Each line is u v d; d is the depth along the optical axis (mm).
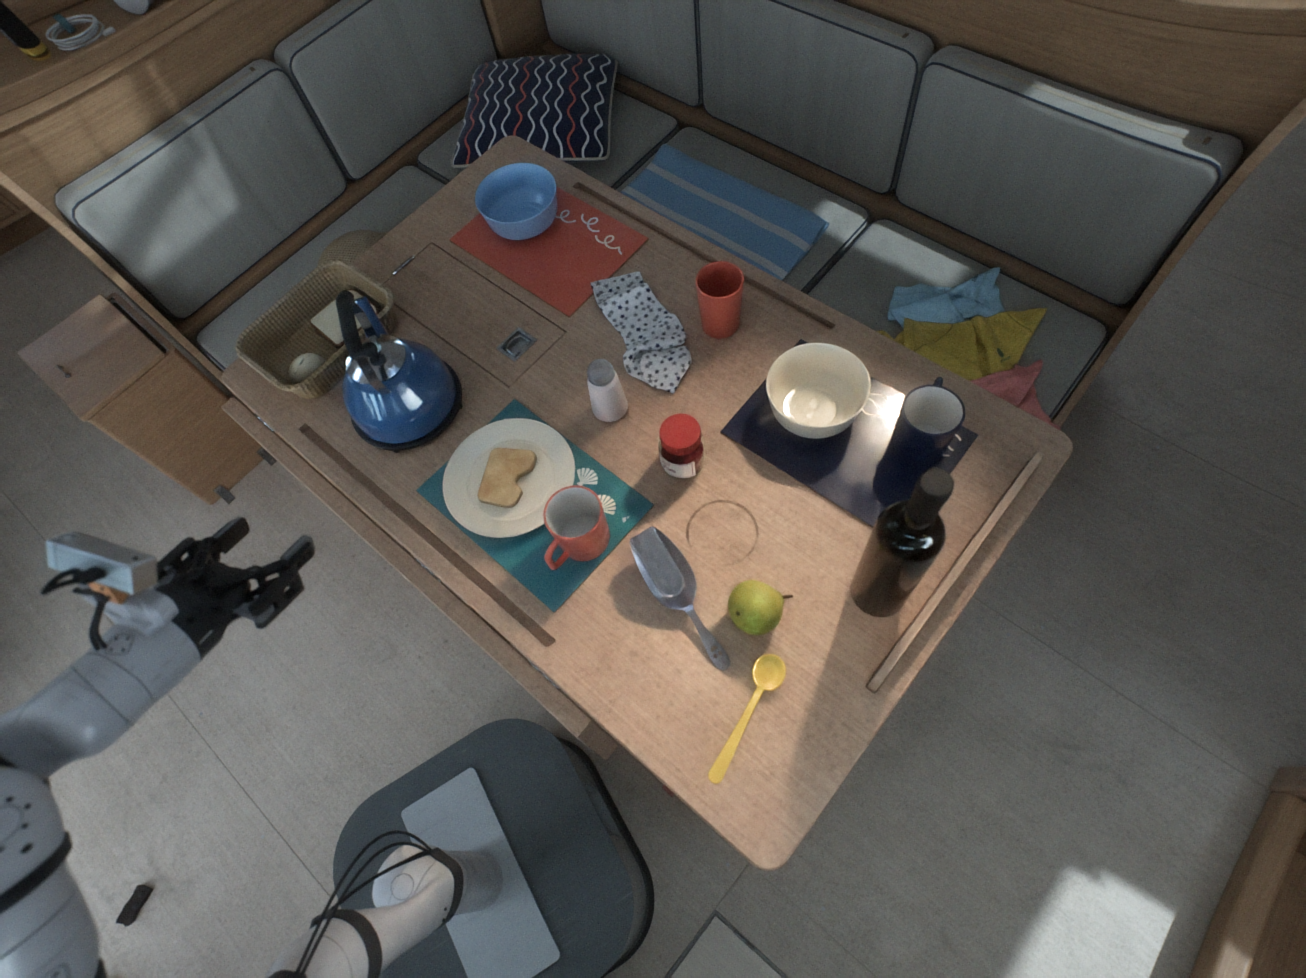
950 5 1383
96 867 1682
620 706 967
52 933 576
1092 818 1509
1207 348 1959
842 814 1564
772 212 1718
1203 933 1419
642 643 1000
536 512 1091
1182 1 1167
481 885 1190
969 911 1461
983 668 1663
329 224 1920
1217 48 1189
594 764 1661
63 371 1701
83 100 1479
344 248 1698
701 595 1021
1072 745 1573
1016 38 1348
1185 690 1596
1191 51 1207
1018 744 1586
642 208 1361
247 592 729
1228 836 1477
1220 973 1361
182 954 1583
